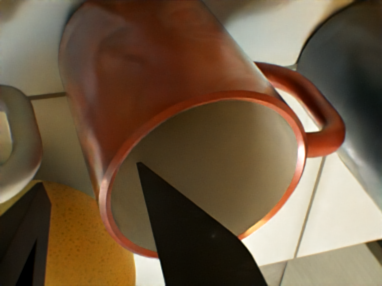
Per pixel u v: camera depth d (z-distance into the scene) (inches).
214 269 4.94
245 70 8.45
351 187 16.33
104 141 8.18
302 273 72.14
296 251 17.36
